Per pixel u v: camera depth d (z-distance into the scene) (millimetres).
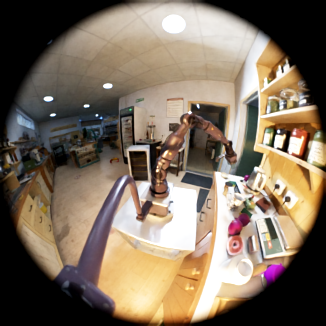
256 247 108
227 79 1153
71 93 1203
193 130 5139
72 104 1897
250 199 356
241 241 173
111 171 2570
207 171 2722
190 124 337
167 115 2386
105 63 759
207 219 543
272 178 362
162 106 2351
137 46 555
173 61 990
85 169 2551
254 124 1033
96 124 7518
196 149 5551
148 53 754
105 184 1922
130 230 405
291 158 129
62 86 714
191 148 5744
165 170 437
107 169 2680
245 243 168
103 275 279
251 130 1114
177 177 2399
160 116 2503
